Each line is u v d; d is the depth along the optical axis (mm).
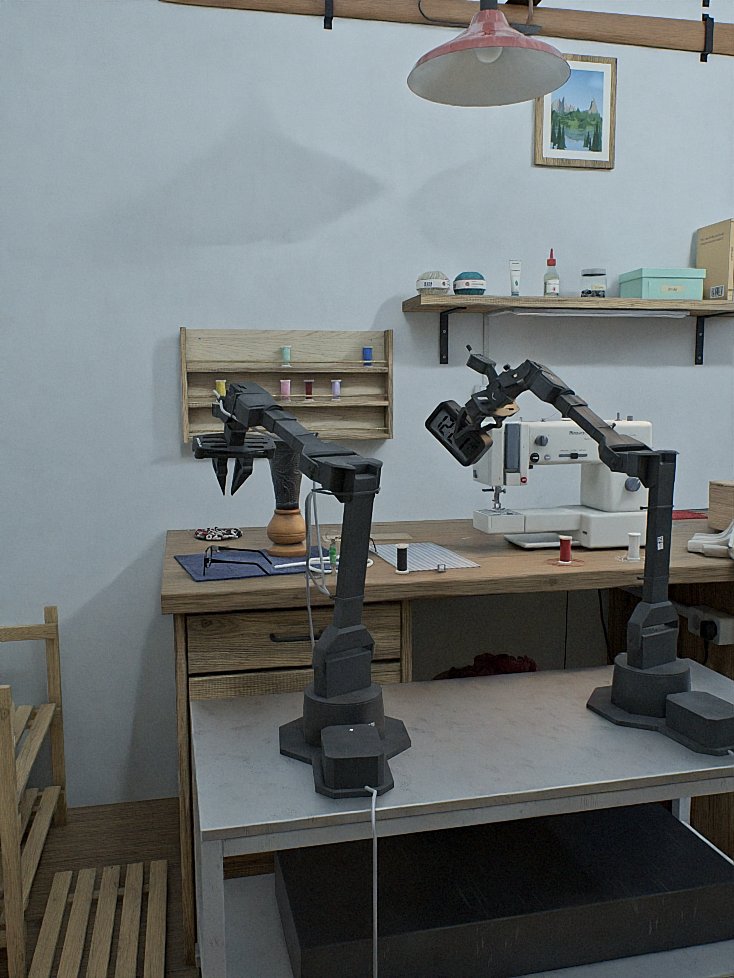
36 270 2116
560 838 1499
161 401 2216
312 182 2236
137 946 1670
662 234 2466
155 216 2162
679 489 2571
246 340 2235
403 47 2248
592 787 1191
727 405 2574
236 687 1605
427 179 2301
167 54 2126
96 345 2166
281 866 1415
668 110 2428
